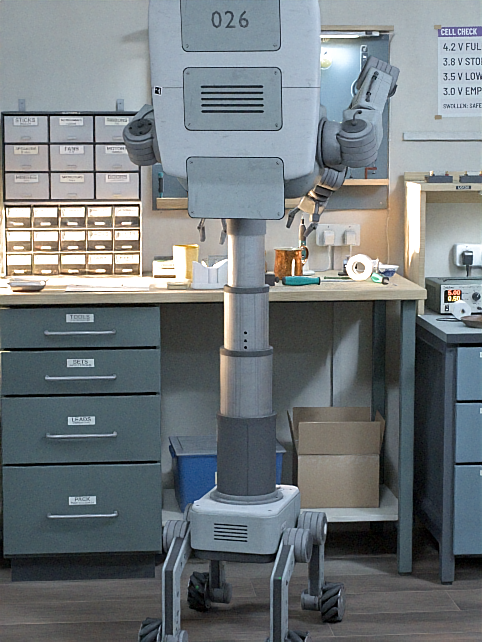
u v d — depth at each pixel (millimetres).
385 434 5540
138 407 4866
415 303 4918
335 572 5071
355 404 5516
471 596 4824
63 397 4841
